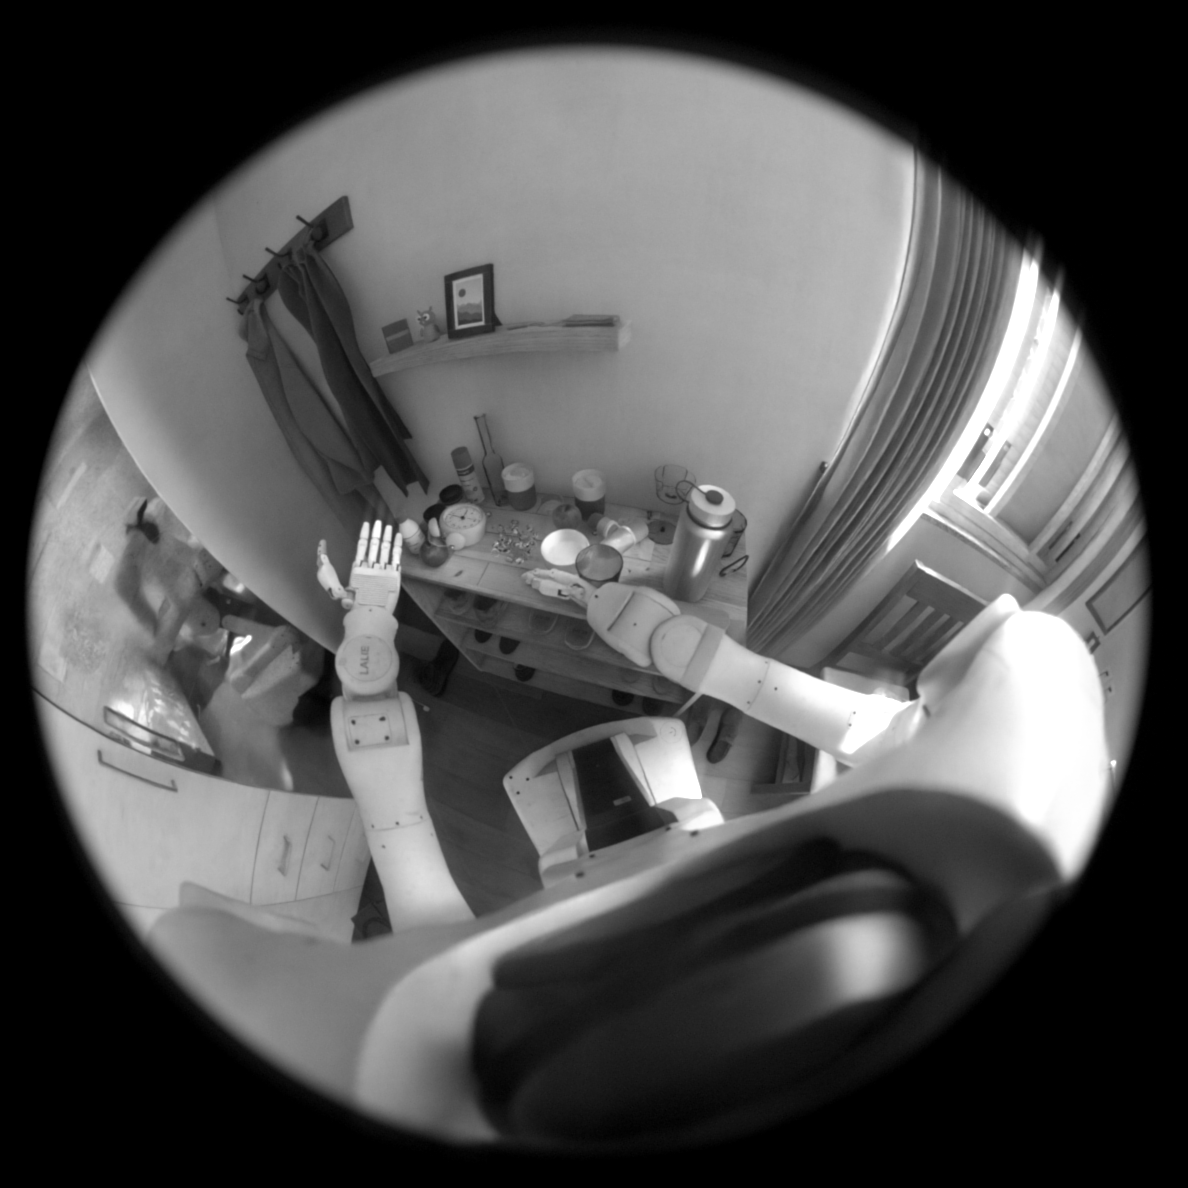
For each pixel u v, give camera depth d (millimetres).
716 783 1057
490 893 845
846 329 270
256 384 499
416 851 222
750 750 1113
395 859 206
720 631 367
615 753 718
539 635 866
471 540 701
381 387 596
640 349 445
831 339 299
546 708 1255
